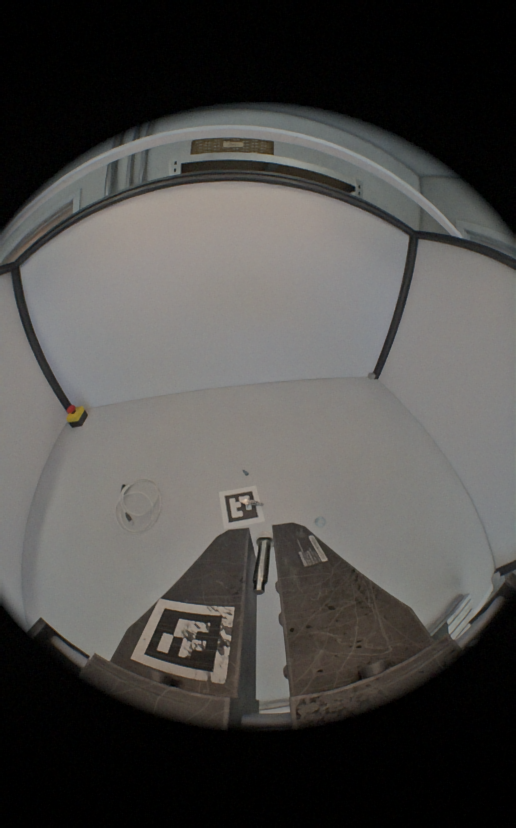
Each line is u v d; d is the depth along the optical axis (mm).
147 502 366
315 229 341
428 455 459
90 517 306
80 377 502
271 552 306
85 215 134
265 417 583
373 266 428
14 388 249
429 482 387
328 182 287
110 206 159
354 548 297
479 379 285
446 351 396
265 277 444
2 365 180
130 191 140
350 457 472
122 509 342
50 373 425
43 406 404
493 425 245
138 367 557
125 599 190
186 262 369
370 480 416
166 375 609
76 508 312
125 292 374
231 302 484
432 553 238
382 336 649
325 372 743
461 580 140
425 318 444
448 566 192
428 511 324
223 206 268
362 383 754
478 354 270
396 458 461
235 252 377
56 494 320
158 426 545
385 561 261
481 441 292
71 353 428
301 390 694
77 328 382
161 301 430
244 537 68
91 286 316
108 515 323
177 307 457
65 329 363
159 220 255
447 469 408
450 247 191
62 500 314
